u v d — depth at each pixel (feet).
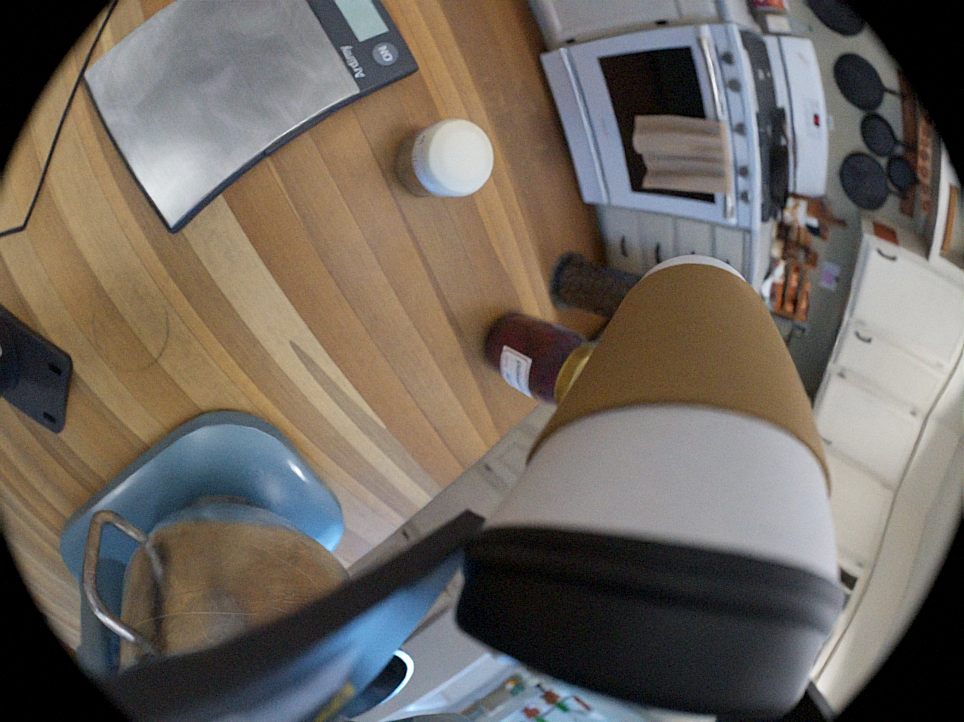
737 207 3.342
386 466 1.219
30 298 0.329
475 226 1.092
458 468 1.450
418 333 1.111
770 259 4.164
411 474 1.304
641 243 5.145
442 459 1.374
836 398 3.798
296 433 0.968
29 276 0.312
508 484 5.036
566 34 3.324
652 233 4.788
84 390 0.509
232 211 0.665
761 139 2.545
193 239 0.626
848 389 3.611
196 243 0.635
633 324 0.216
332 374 0.982
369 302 0.977
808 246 3.936
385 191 0.883
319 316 0.902
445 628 3.562
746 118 2.432
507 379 1.210
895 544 1.922
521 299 1.321
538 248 5.271
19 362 0.311
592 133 4.272
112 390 0.572
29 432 0.363
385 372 1.089
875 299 2.696
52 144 0.236
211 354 0.745
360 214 0.868
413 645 3.460
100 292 0.494
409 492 1.332
